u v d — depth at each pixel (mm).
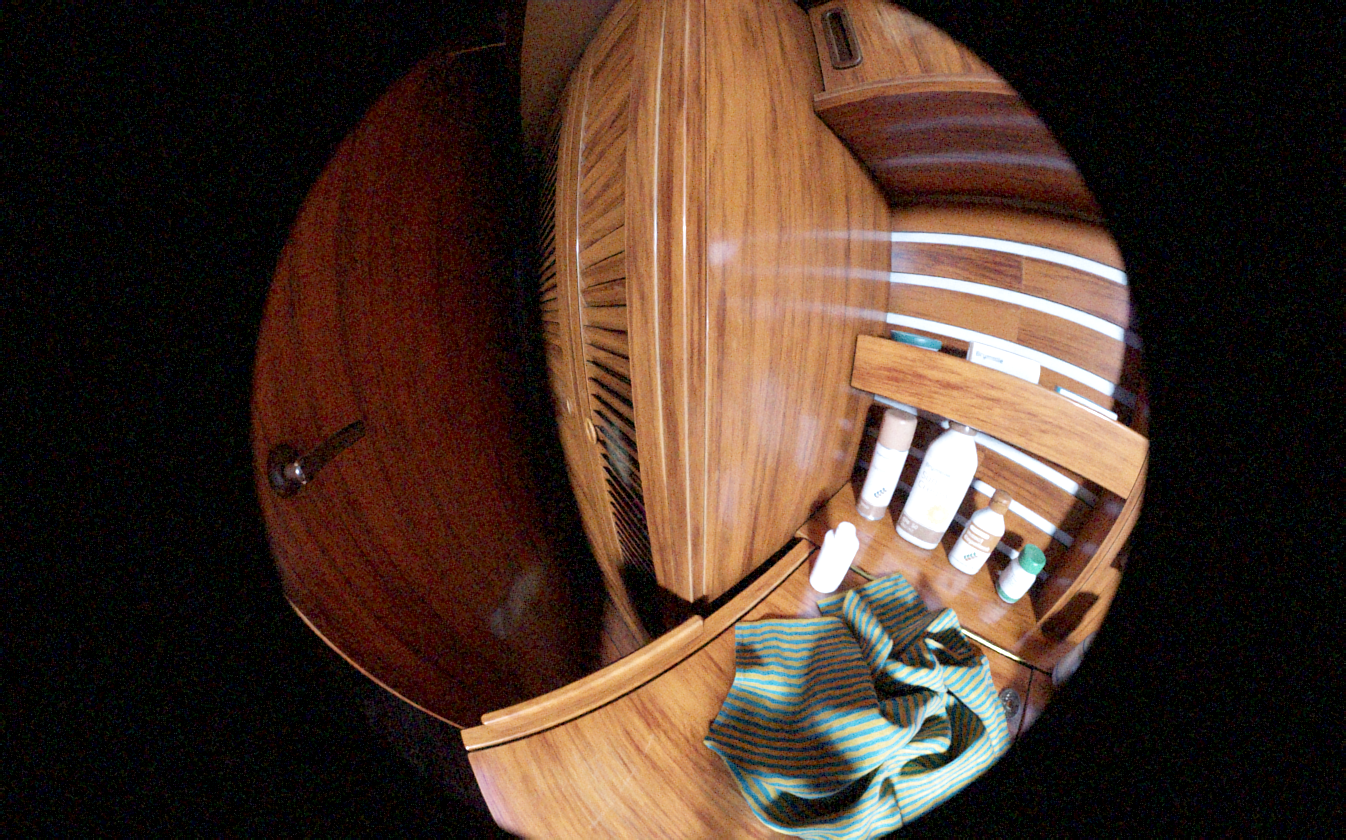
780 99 123
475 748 75
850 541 234
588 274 259
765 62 101
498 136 353
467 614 270
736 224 144
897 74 82
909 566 266
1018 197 121
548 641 520
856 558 295
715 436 188
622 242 192
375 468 171
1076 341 117
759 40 88
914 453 367
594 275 249
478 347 462
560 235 313
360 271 130
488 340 509
